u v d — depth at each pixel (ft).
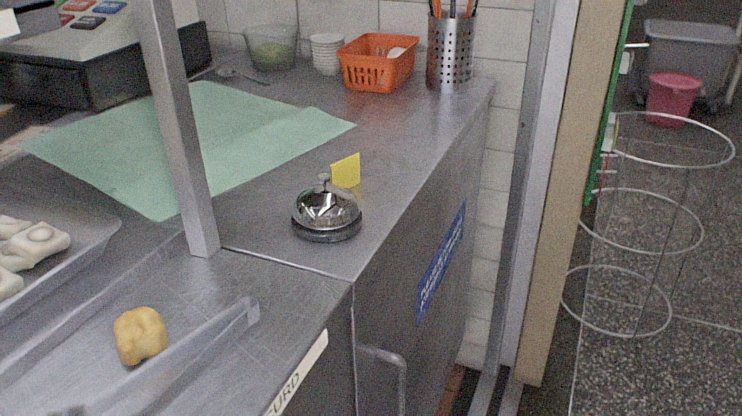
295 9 3.933
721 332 5.417
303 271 1.872
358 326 2.016
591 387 4.870
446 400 4.781
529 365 4.782
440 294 3.371
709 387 4.834
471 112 3.099
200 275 1.859
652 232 6.967
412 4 3.575
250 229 2.098
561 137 3.629
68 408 1.254
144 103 3.296
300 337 1.602
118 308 1.718
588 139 3.563
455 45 3.205
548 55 3.532
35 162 2.633
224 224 2.131
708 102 10.076
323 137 2.818
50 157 2.668
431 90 3.424
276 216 2.176
